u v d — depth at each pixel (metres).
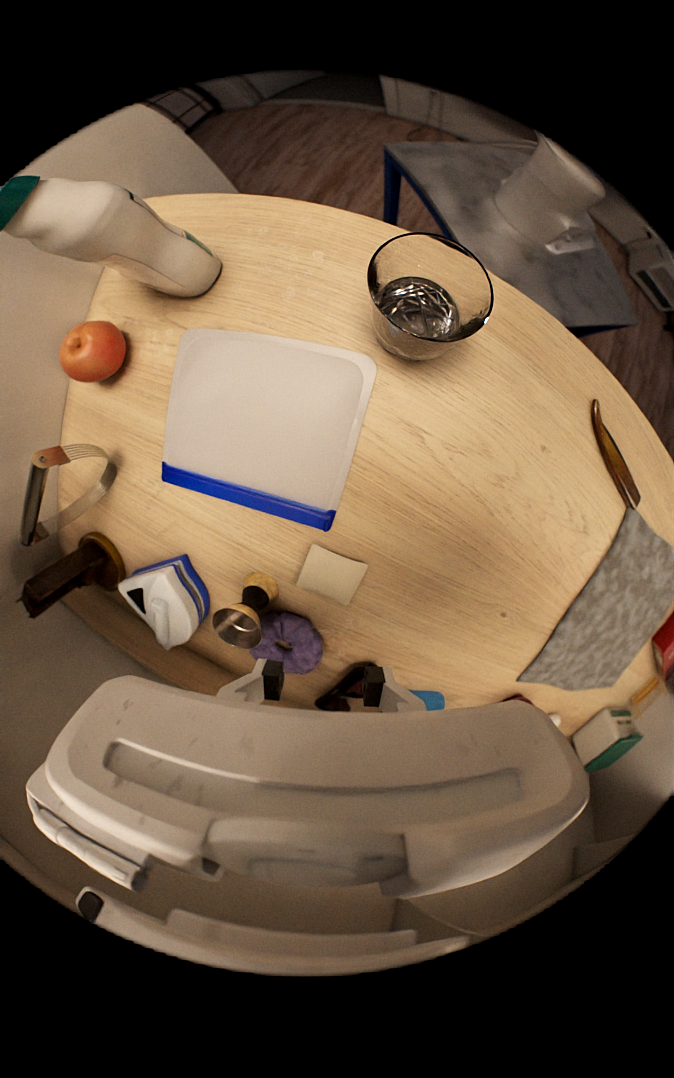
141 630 0.424
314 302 0.231
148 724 0.084
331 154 0.605
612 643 0.281
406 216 0.725
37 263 0.142
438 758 0.074
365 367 0.246
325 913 0.129
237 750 0.080
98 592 0.437
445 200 0.243
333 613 0.352
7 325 0.162
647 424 0.178
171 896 0.105
